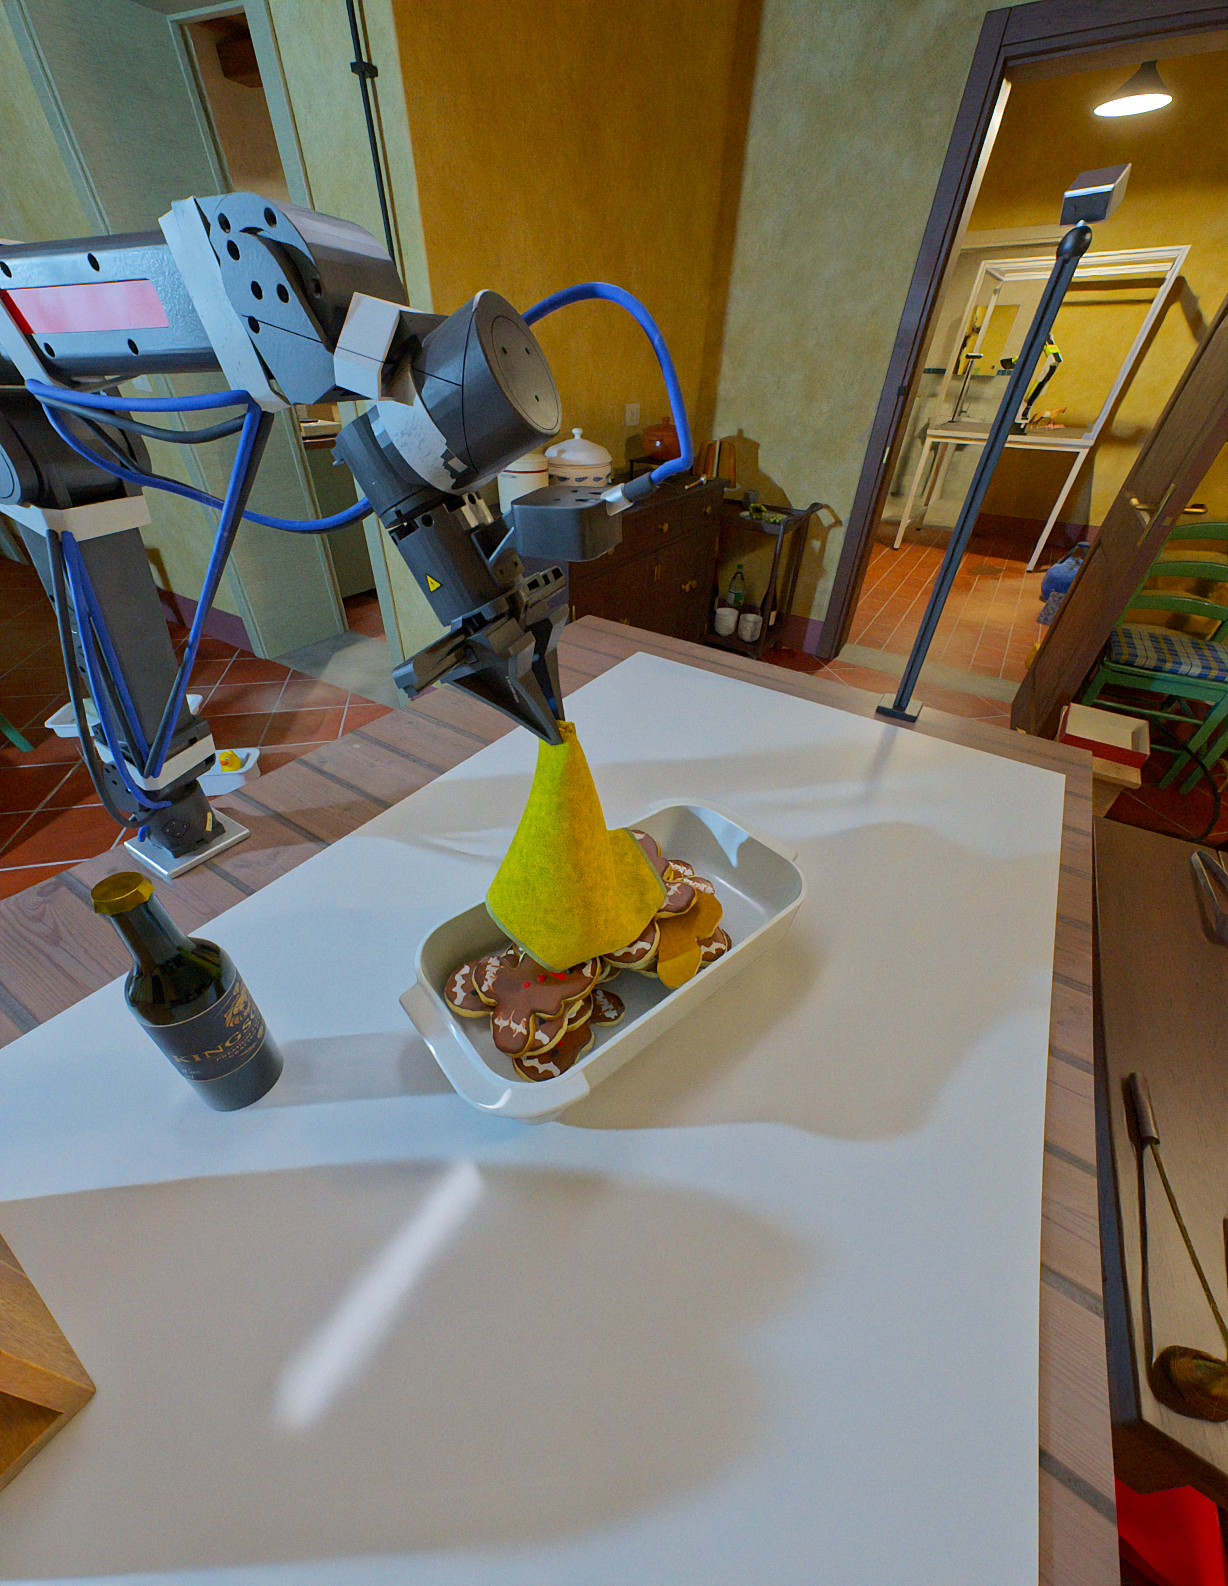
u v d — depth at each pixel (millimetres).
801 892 514
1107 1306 568
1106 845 914
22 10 1908
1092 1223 395
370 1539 284
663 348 276
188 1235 370
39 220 2337
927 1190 402
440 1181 396
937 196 2304
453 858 642
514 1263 362
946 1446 313
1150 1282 486
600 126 1980
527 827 419
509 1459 303
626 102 2042
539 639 378
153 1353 331
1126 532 2045
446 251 1664
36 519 396
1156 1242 507
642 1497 295
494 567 334
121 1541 285
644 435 2549
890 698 958
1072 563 4290
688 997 448
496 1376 324
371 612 3698
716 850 612
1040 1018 511
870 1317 349
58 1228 373
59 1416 307
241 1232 371
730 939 534
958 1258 374
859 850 676
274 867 624
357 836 665
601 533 300
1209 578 2366
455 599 338
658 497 2305
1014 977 544
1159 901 823
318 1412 314
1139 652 2299
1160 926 786
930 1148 423
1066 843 702
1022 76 2246
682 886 478
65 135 2046
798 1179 404
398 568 2269
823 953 558
